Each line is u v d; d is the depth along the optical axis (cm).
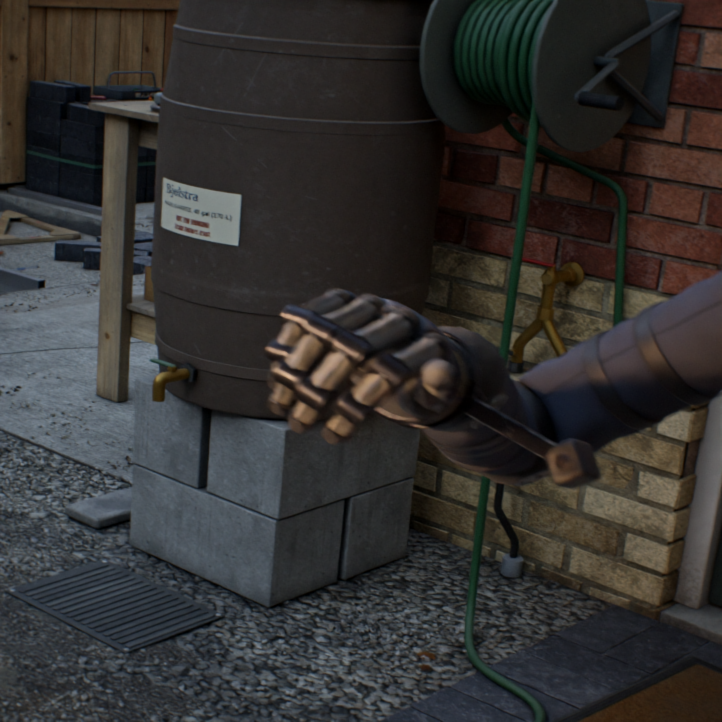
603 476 292.7
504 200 294.7
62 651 259.8
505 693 257.0
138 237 611.4
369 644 271.7
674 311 111.1
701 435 281.9
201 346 272.5
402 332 74.4
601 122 257.0
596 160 279.3
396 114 259.7
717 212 265.5
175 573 295.7
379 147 259.1
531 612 290.0
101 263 389.7
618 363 112.8
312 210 258.9
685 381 110.9
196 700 247.2
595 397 114.4
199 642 267.6
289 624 277.3
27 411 385.0
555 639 278.9
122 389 396.9
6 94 675.8
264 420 274.8
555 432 119.4
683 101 265.5
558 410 118.1
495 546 314.1
